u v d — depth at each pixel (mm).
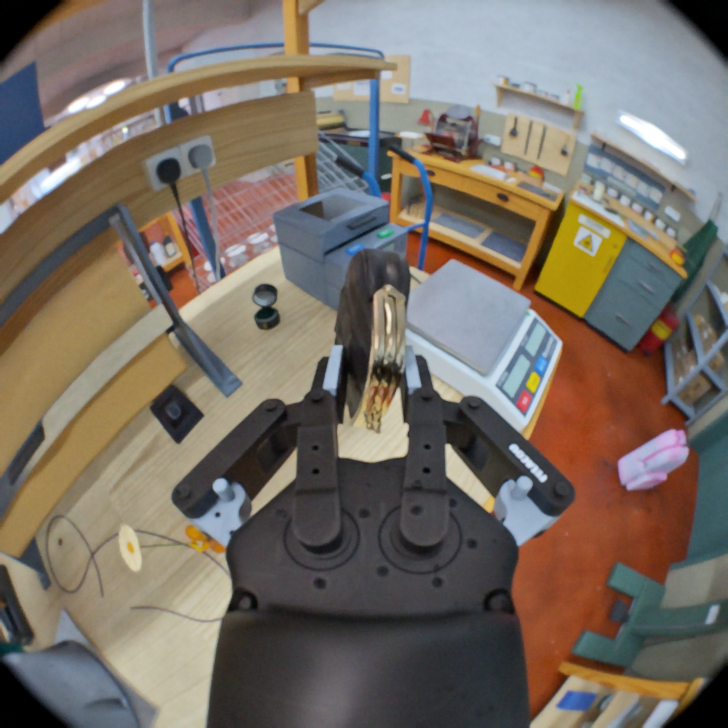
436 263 2273
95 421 294
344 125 2564
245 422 103
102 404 298
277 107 454
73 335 237
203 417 459
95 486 351
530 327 506
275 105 447
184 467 402
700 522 729
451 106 1814
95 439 301
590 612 724
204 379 509
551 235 2094
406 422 132
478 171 1694
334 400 121
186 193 437
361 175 695
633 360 1680
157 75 224
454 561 60
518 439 91
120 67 1779
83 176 240
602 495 1112
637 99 711
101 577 248
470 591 52
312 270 566
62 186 214
